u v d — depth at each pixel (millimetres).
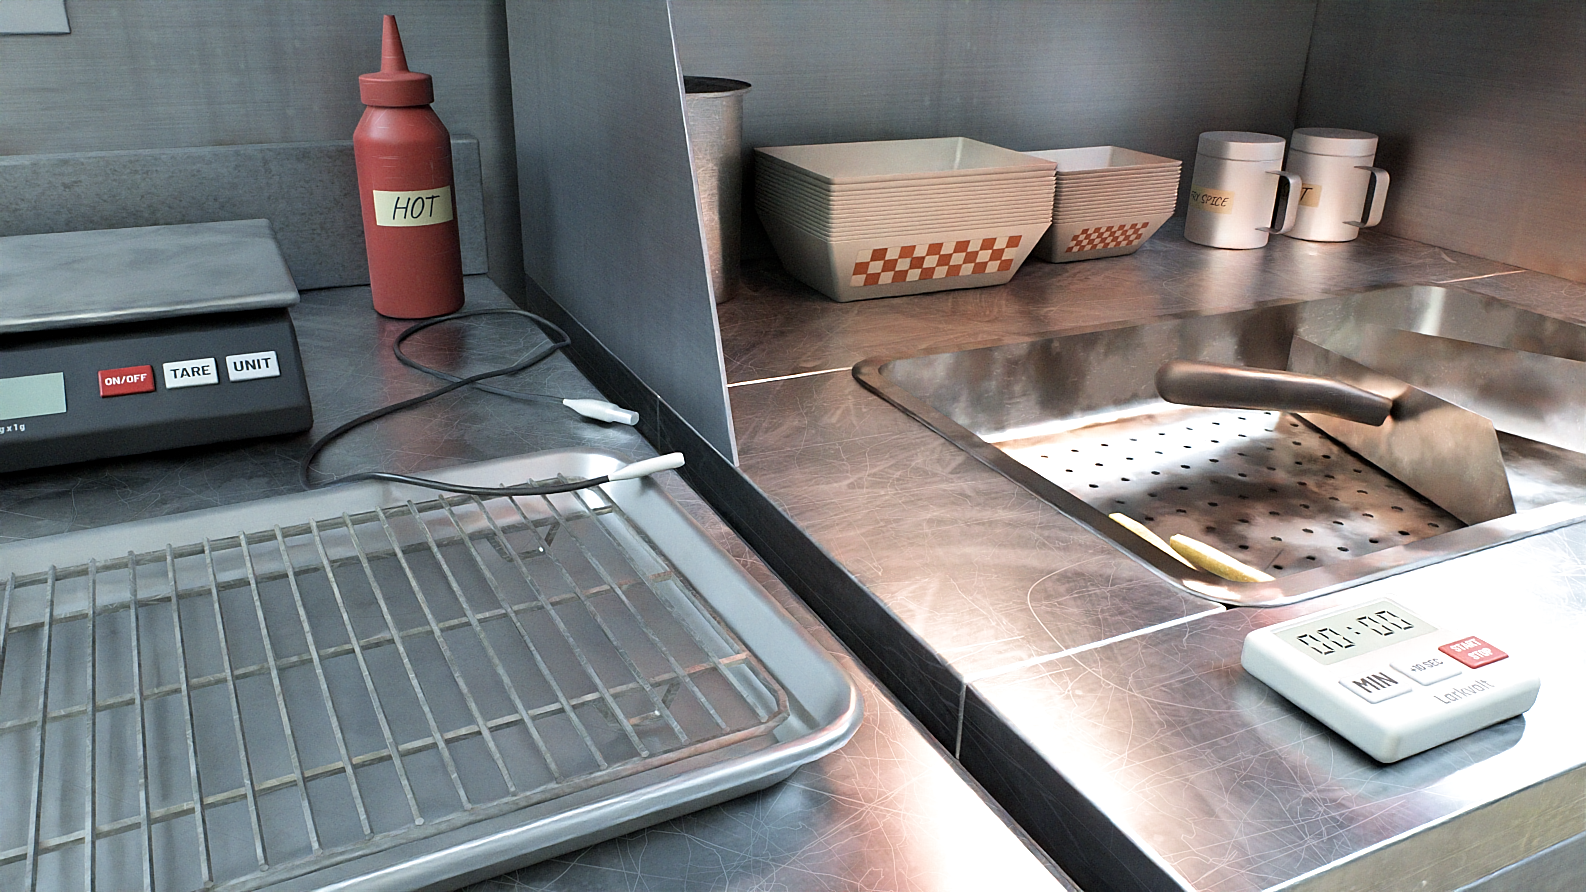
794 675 388
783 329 785
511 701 396
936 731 438
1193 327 822
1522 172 966
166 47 778
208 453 582
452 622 405
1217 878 329
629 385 712
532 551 481
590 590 427
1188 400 721
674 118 577
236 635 429
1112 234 959
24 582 427
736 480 579
